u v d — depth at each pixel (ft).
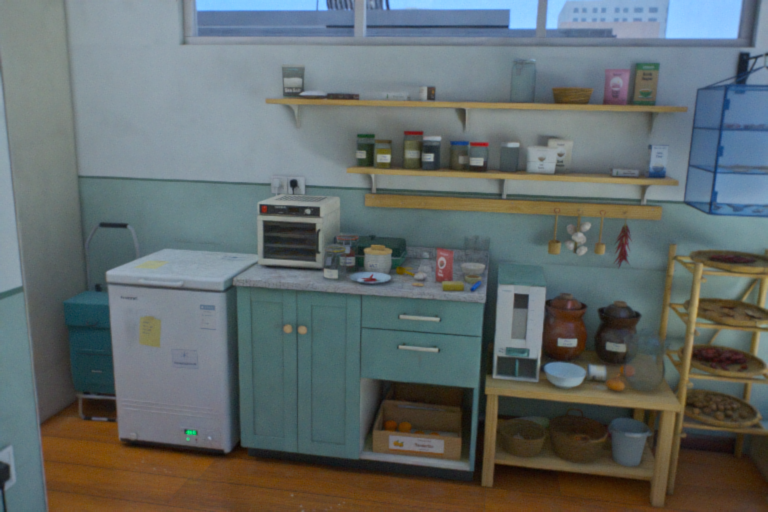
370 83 10.002
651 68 9.080
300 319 8.927
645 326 10.032
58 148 10.658
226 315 9.221
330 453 9.279
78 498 8.628
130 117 10.811
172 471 9.321
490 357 9.833
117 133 10.911
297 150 10.425
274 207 9.301
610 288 10.006
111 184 11.125
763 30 8.916
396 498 8.791
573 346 9.484
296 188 10.520
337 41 10.135
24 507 4.404
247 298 9.002
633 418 10.157
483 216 10.120
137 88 10.684
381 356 8.830
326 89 10.140
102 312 10.359
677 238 9.680
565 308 9.486
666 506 8.748
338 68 10.040
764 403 9.957
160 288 9.263
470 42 9.791
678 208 9.590
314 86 10.163
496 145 9.862
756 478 9.486
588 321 10.172
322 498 8.752
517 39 9.666
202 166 10.767
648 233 9.738
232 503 8.595
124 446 9.979
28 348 4.350
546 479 9.335
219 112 10.522
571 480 9.324
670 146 9.433
